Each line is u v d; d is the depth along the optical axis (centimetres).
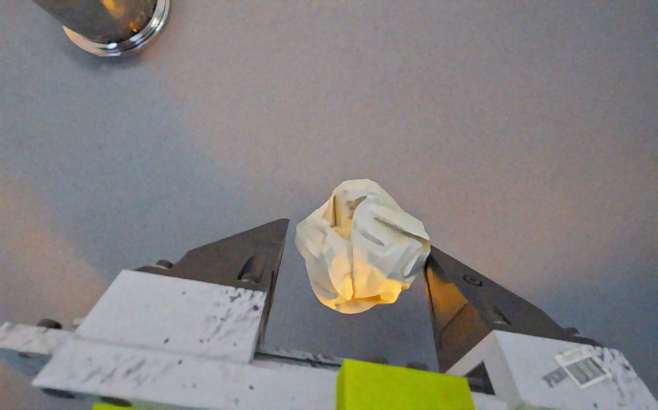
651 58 26.6
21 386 25.1
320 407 6.4
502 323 9.5
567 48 26.9
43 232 26.5
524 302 11.1
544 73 26.7
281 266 25.6
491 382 8.6
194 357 6.8
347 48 27.5
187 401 6.1
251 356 7.4
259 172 26.5
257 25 28.0
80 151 27.2
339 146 26.5
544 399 7.5
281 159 26.6
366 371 6.2
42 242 26.4
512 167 25.9
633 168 25.6
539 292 24.7
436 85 26.9
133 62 28.0
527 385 7.7
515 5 27.5
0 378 25.2
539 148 26.0
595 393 7.9
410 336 24.7
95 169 26.9
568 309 24.5
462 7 27.6
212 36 28.0
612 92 26.4
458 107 26.6
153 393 6.1
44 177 27.0
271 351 8.7
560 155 25.9
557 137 26.1
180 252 25.9
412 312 24.9
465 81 26.9
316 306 25.1
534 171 25.8
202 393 6.2
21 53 28.4
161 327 7.2
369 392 5.9
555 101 26.4
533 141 26.1
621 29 27.0
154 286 8.0
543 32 27.2
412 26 27.6
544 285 24.8
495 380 8.4
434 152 26.3
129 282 8.0
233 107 27.2
